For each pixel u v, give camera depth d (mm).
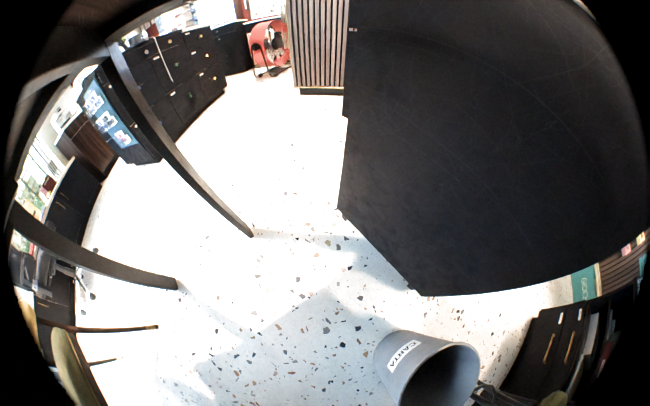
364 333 420
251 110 1141
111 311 265
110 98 283
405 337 330
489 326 355
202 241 572
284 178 751
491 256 161
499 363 230
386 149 248
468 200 167
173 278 457
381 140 245
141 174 800
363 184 361
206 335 372
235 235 597
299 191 713
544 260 80
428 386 213
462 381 152
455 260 233
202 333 373
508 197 115
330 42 838
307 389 304
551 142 51
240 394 260
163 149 188
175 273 482
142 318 328
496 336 318
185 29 553
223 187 723
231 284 493
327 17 660
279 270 534
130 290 379
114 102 321
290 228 622
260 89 1412
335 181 745
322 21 687
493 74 70
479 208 157
